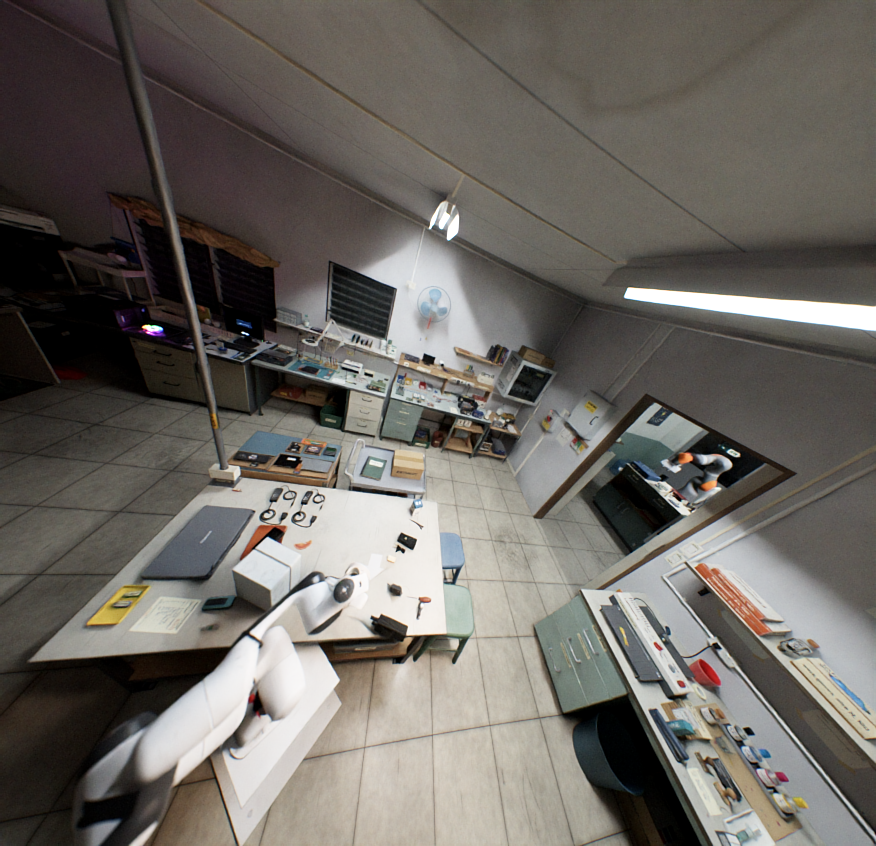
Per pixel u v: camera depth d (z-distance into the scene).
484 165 0.962
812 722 1.185
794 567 1.309
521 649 1.904
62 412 2.166
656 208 0.781
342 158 1.763
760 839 1.042
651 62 0.425
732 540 1.506
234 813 1.061
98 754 0.523
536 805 1.357
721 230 0.765
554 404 3.307
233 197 2.308
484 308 3.102
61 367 2.408
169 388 2.550
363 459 1.914
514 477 3.760
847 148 0.438
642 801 1.396
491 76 0.577
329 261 2.641
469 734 1.463
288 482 1.600
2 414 2.000
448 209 1.480
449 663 1.680
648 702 1.281
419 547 1.523
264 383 2.975
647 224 0.887
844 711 1.043
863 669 1.108
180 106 2.010
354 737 1.311
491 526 2.787
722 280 0.826
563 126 0.622
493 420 3.556
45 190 2.191
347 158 1.705
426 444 3.499
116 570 1.507
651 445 5.065
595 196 0.849
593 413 2.546
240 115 1.961
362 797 1.191
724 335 1.777
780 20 0.331
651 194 0.728
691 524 1.803
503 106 0.644
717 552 1.565
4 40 1.803
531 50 0.486
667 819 1.459
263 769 0.853
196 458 2.225
